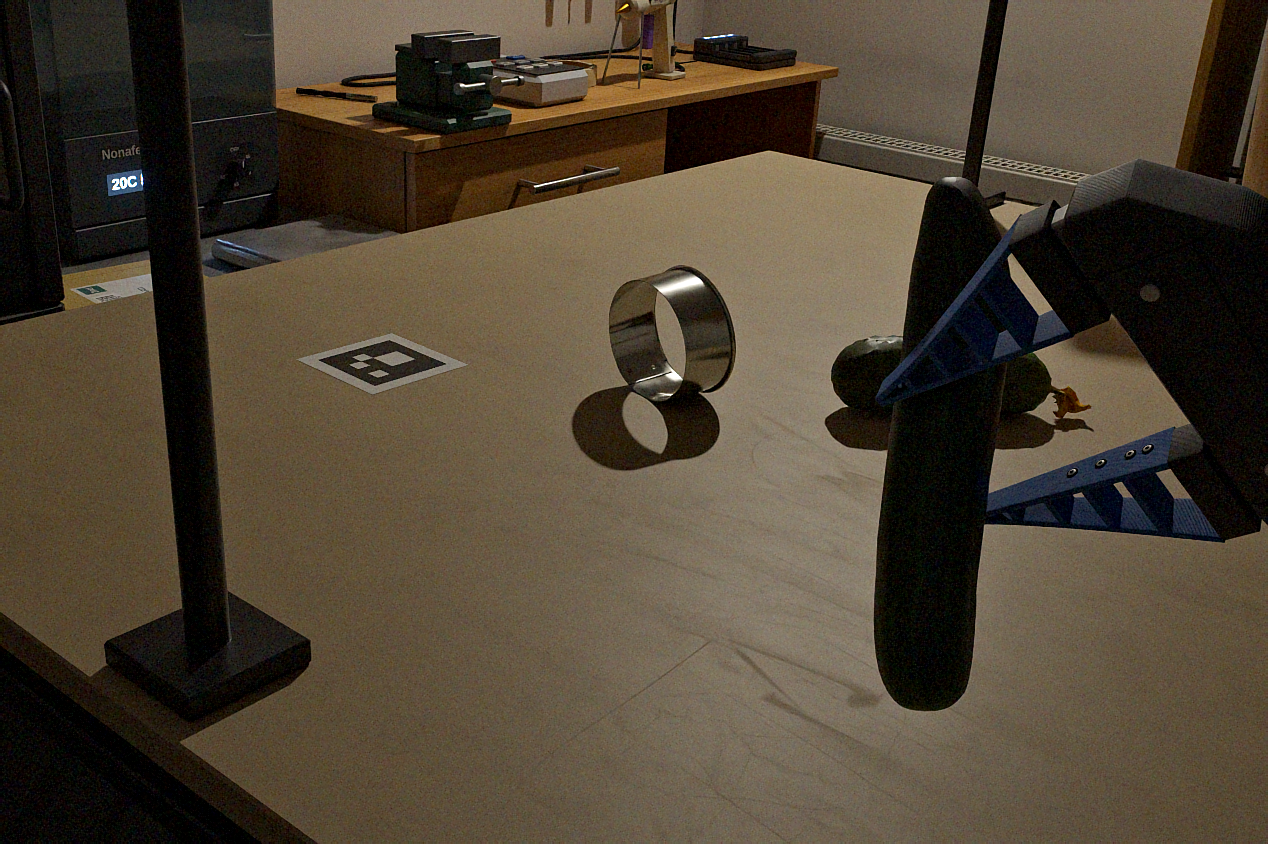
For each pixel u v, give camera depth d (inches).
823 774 19.96
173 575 24.13
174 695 20.18
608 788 19.37
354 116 60.47
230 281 39.87
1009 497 18.91
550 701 21.26
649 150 70.90
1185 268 14.83
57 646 21.86
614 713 21.06
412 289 40.19
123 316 36.52
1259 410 15.60
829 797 19.48
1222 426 15.95
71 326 35.57
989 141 83.75
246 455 28.91
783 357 36.60
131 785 22.11
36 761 43.81
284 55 66.25
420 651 22.34
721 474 29.44
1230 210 14.81
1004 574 25.99
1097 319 16.04
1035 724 21.46
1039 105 81.16
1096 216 15.01
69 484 27.17
